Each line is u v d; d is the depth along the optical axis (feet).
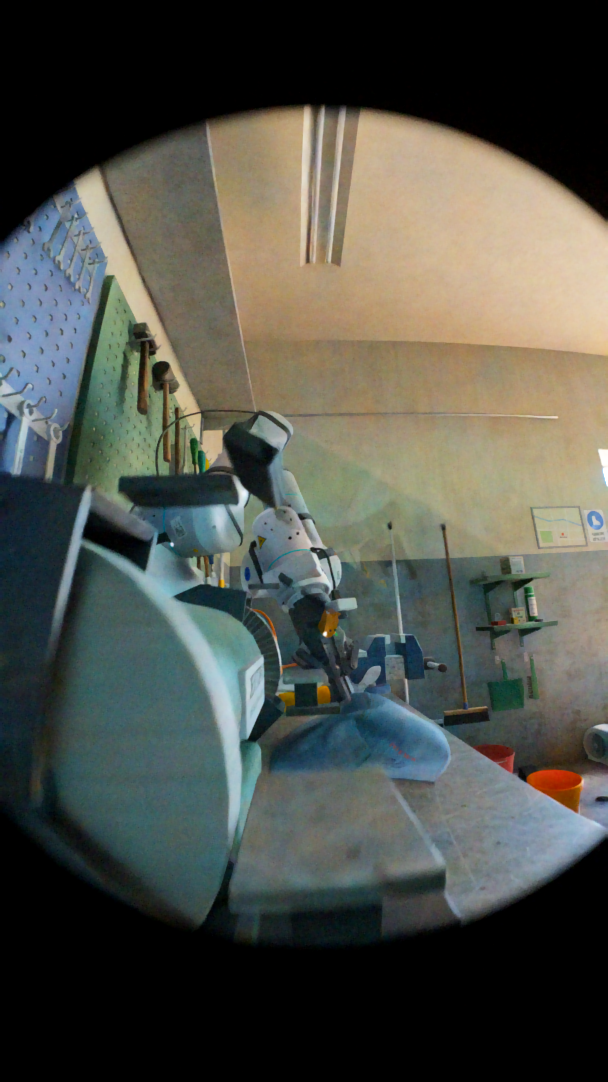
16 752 0.235
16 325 1.659
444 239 7.066
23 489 0.287
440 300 8.705
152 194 2.587
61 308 2.052
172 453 4.127
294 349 9.864
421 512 8.835
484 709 7.501
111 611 0.316
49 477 1.892
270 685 1.242
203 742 0.293
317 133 4.281
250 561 2.422
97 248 2.410
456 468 9.179
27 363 1.780
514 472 9.237
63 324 2.090
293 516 2.345
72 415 2.356
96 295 2.471
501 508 8.964
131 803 0.277
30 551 0.274
